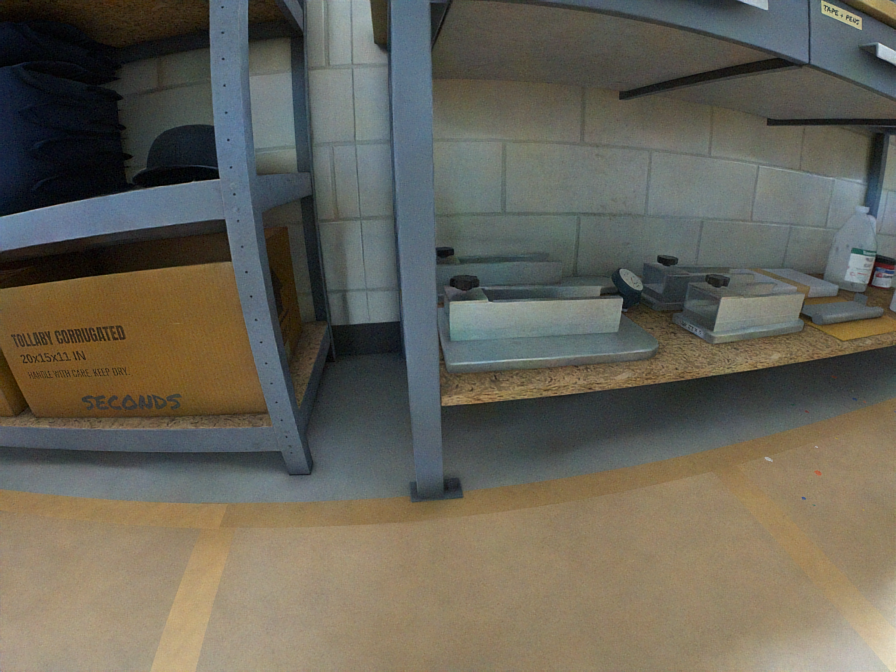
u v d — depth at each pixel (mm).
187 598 424
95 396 607
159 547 498
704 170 1040
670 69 595
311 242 996
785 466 633
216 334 598
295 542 540
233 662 349
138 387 613
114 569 444
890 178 1122
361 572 496
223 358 616
